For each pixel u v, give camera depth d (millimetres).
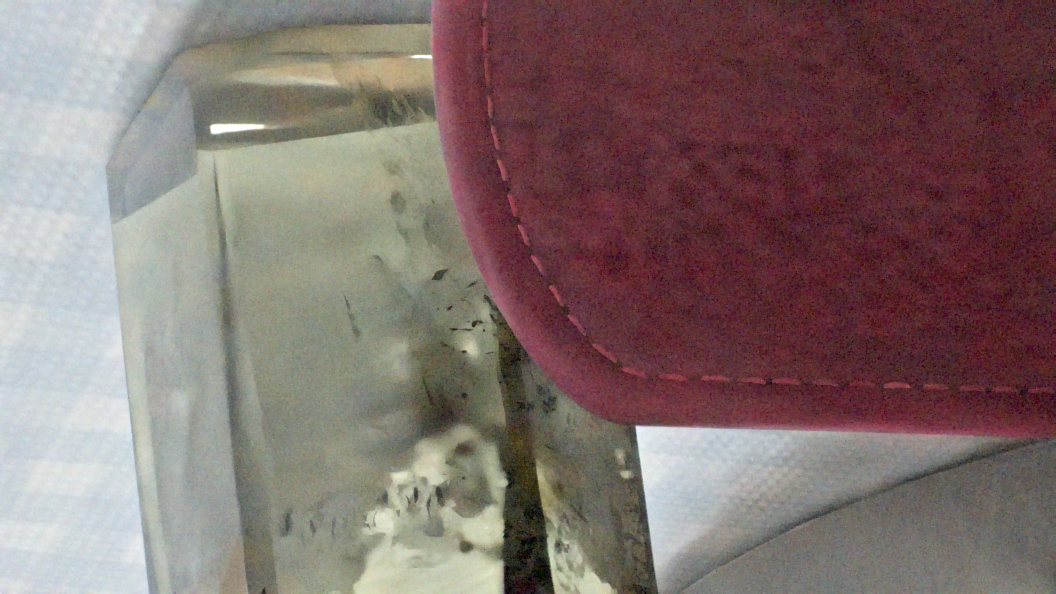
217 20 231
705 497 316
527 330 189
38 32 229
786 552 318
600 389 188
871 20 203
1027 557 297
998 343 199
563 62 196
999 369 198
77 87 236
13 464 289
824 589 310
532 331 189
